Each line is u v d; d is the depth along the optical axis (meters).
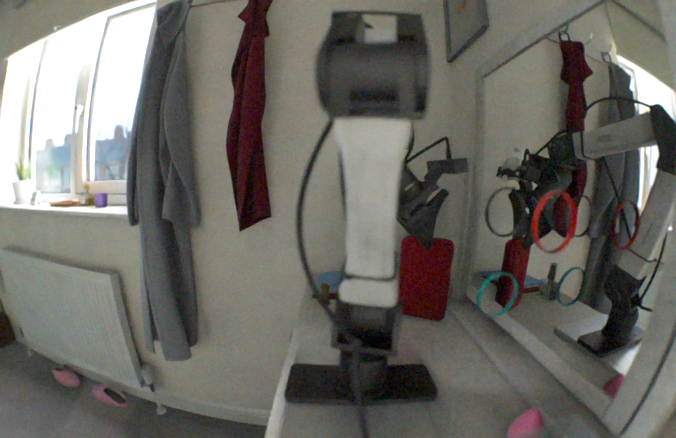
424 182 0.505
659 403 0.098
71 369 0.850
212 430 0.809
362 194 0.225
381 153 0.207
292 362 0.368
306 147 0.765
